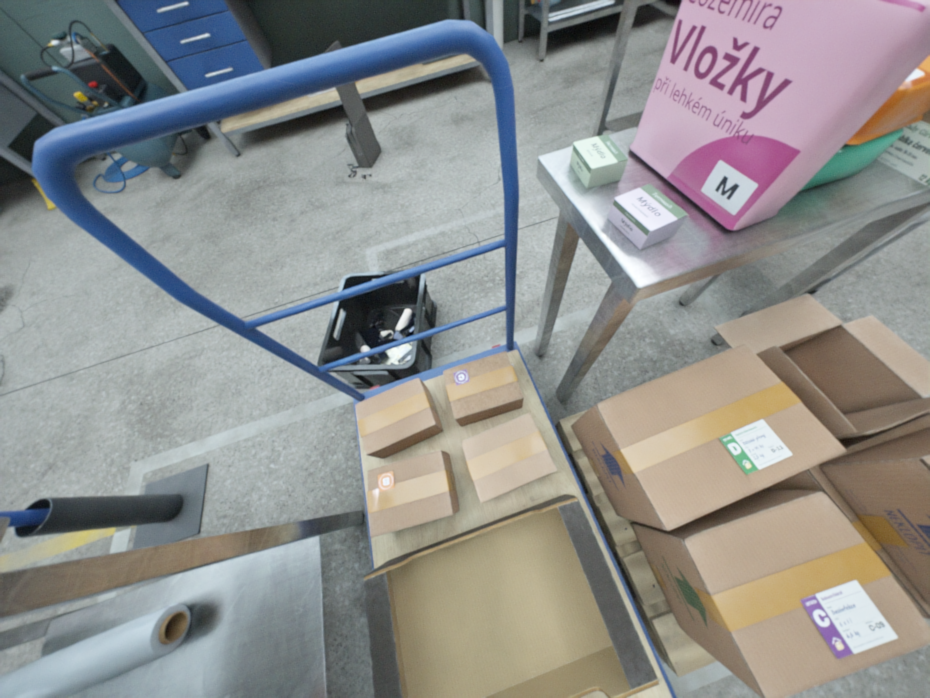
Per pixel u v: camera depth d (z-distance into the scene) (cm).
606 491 78.1
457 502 75.4
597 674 54.8
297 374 124.8
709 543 52.8
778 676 44.5
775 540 51.9
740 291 120.3
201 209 190.8
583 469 83.5
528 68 233.4
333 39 226.8
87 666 62.5
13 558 102.5
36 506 76.6
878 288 114.3
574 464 97.1
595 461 78.0
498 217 156.6
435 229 157.6
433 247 151.4
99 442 120.0
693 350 110.8
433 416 78.1
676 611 64.9
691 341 112.5
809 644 45.7
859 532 55.7
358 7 217.1
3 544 105.1
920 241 122.0
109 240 35.4
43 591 29.7
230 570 76.1
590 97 202.9
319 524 73.4
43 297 166.8
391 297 128.5
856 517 56.8
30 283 174.1
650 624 69.0
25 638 71.0
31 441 123.7
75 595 31.6
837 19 23.9
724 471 56.0
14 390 137.5
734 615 48.0
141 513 92.2
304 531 67.6
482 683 60.8
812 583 48.8
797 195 40.1
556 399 107.8
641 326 117.8
